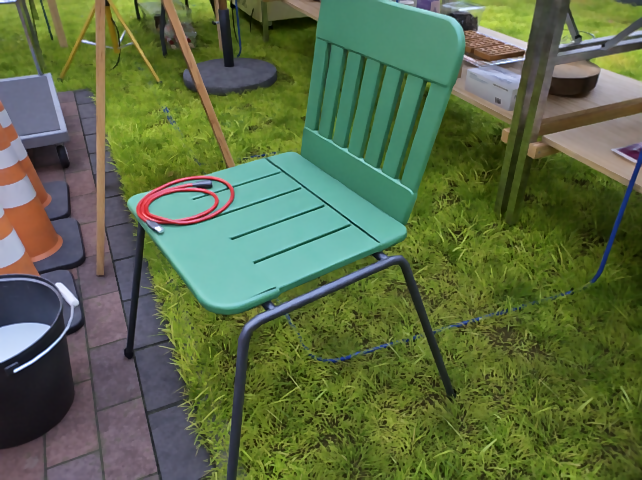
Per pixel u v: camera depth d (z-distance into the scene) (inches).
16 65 123.22
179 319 55.54
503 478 40.72
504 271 60.61
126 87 113.72
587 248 65.62
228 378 48.55
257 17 143.93
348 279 34.47
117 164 83.30
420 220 71.03
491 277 59.66
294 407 46.46
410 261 62.72
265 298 32.06
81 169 83.59
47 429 45.01
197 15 161.92
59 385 44.35
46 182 80.26
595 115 69.60
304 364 49.78
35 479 41.85
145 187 77.47
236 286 32.53
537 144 62.04
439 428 44.58
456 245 65.27
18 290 46.74
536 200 74.65
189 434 44.03
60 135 79.30
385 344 52.56
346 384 48.88
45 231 63.24
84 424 45.77
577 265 62.64
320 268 33.94
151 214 38.42
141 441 44.35
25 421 42.83
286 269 33.87
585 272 59.92
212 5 128.52
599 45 60.35
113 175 82.07
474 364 50.18
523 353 51.74
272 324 54.35
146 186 76.56
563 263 63.05
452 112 100.68
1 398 40.15
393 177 38.42
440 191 76.26
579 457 42.64
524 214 70.97
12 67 121.24
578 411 45.89
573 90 71.03
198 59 127.77
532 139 62.27
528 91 61.18
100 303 58.20
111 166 84.49
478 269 61.43
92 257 64.98
